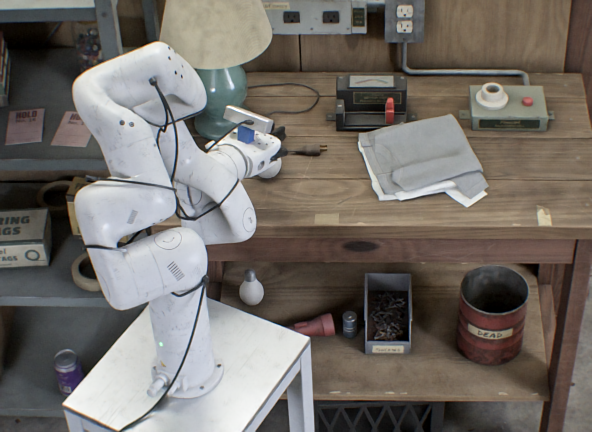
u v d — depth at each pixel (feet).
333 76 9.259
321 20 8.862
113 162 6.447
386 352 9.691
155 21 8.921
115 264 6.326
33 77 8.970
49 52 9.192
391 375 9.546
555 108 8.883
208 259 8.463
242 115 7.631
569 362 8.957
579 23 8.961
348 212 8.169
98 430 7.003
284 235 8.169
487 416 10.523
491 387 9.414
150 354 7.268
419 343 9.771
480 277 9.626
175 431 6.848
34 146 8.387
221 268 10.346
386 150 8.555
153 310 6.708
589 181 8.296
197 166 7.141
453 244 8.251
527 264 10.352
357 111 8.854
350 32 8.918
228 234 7.278
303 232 8.142
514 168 8.422
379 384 9.487
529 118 8.625
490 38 9.038
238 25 8.039
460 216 8.097
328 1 8.751
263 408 7.032
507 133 8.696
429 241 8.244
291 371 7.236
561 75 9.168
